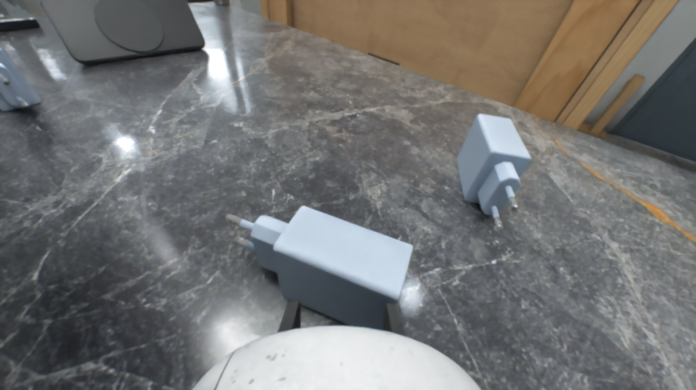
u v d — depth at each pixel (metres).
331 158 0.230
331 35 0.579
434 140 0.266
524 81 0.407
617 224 0.205
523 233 0.189
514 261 0.171
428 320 0.140
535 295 0.156
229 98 0.288
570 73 0.355
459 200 0.207
